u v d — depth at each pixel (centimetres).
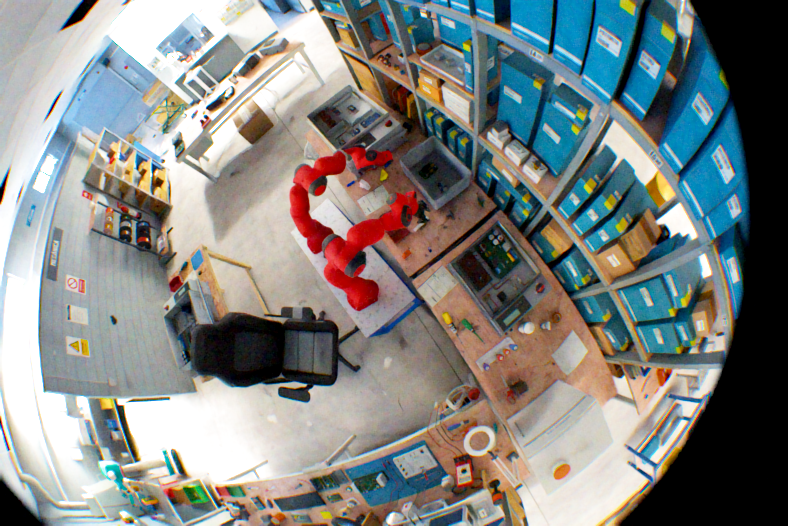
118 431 280.9
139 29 357.5
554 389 84.4
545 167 93.1
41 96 135.9
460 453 94.5
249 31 499.9
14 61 38.5
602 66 29.2
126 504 119.0
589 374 80.2
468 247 129.9
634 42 18.0
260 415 231.8
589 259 78.3
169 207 440.1
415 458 101.3
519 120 95.5
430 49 116.0
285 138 363.2
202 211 386.7
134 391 195.7
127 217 331.5
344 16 153.7
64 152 578.8
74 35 115.6
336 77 371.1
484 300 121.3
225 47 483.8
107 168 326.2
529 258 113.5
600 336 84.6
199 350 133.5
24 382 165.6
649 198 58.1
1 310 192.5
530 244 134.4
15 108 75.8
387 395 196.1
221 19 443.3
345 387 213.3
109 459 206.6
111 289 257.6
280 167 345.3
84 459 166.0
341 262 106.5
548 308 109.5
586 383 78.9
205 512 168.1
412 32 118.4
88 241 258.5
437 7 73.1
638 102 26.7
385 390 198.6
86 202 284.3
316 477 115.0
